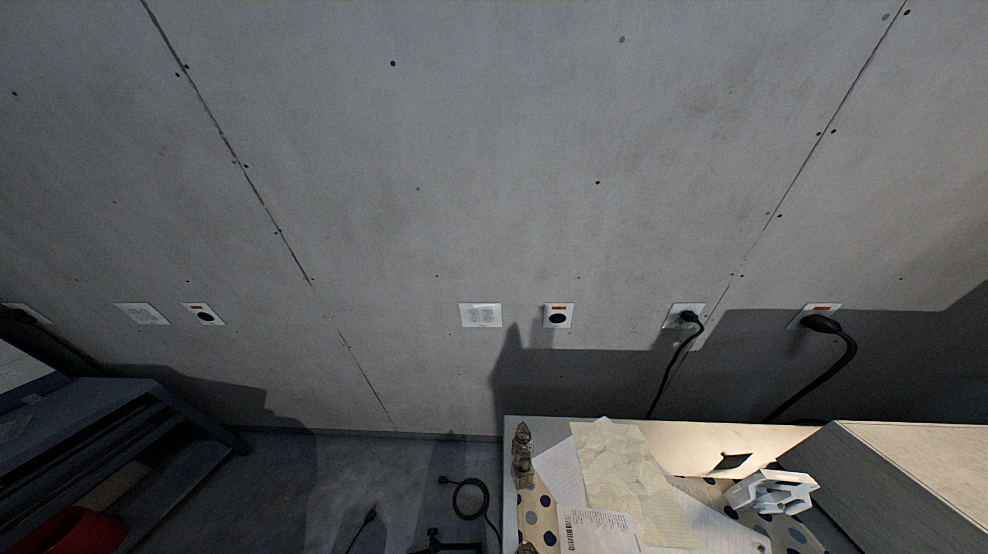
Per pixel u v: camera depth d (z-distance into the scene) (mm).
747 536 369
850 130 460
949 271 609
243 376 1090
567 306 741
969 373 811
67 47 458
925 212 534
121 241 706
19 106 520
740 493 389
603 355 867
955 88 419
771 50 406
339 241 664
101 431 867
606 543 370
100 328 949
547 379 969
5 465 680
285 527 1023
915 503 304
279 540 986
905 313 689
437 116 486
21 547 822
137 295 831
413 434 1319
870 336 745
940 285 633
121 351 1032
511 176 542
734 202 546
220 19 424
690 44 407
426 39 423
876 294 659
